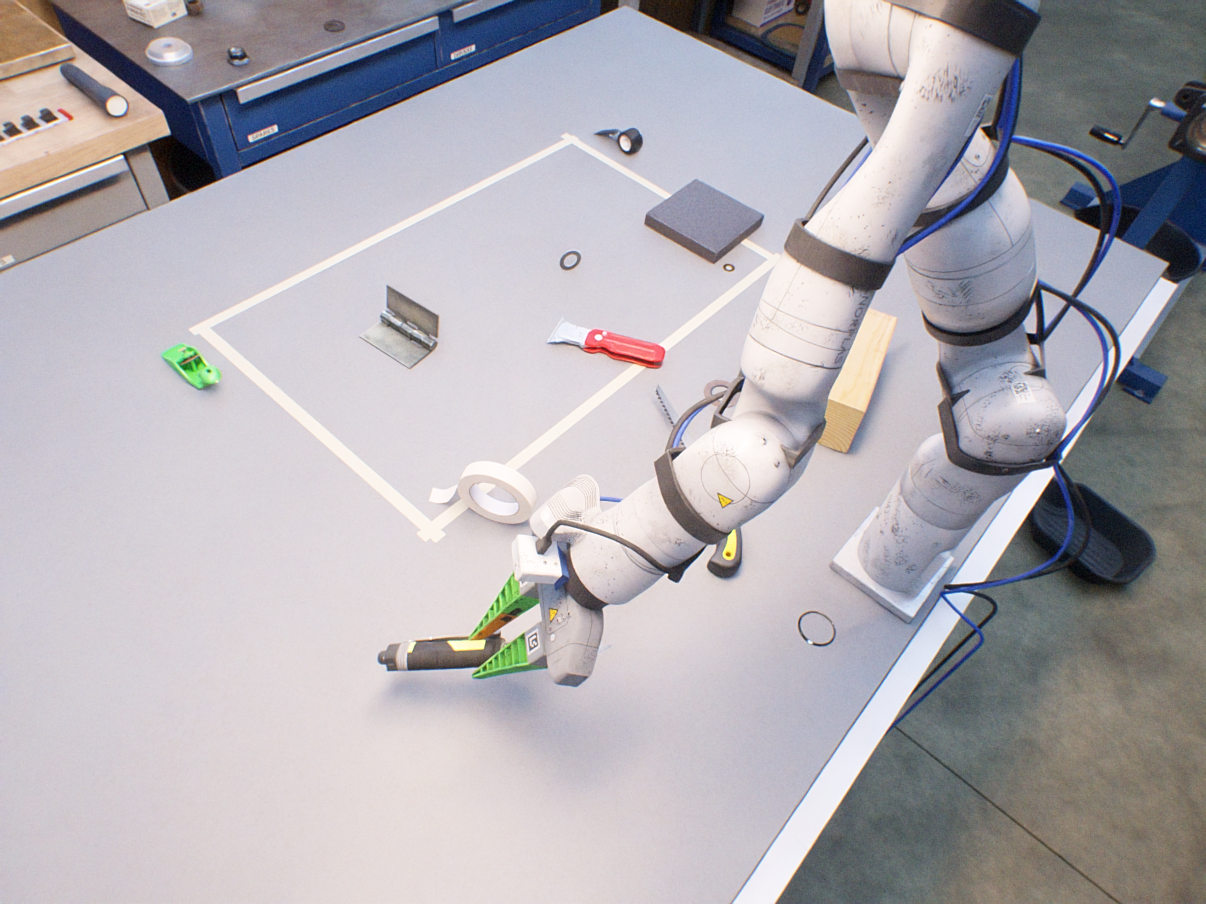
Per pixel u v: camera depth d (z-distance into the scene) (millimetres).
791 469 579
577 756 834
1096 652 1831
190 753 806
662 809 809
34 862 737
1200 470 2202
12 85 1298
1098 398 743
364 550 963
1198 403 2365
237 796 785
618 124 1600
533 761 827
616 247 1359
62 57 1345
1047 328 748
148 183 1369
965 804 1598
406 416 1095
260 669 863
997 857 1542
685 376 1185
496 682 876
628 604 947
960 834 1562
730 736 860
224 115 1409
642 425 1120
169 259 1250
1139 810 1620
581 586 676
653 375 1181
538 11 1834
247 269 1250
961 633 1832
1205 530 2074
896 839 1546
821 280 513
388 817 784
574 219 1398
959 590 942
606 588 658
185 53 1383
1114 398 2349
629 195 1455
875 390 1199
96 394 1075
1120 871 1545
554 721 854
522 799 804
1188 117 1625
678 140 1582
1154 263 1455
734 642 928
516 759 827
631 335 1230
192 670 857
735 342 1239
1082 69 3660
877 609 970
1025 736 1695
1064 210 2938
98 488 986
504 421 1104
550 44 1782
